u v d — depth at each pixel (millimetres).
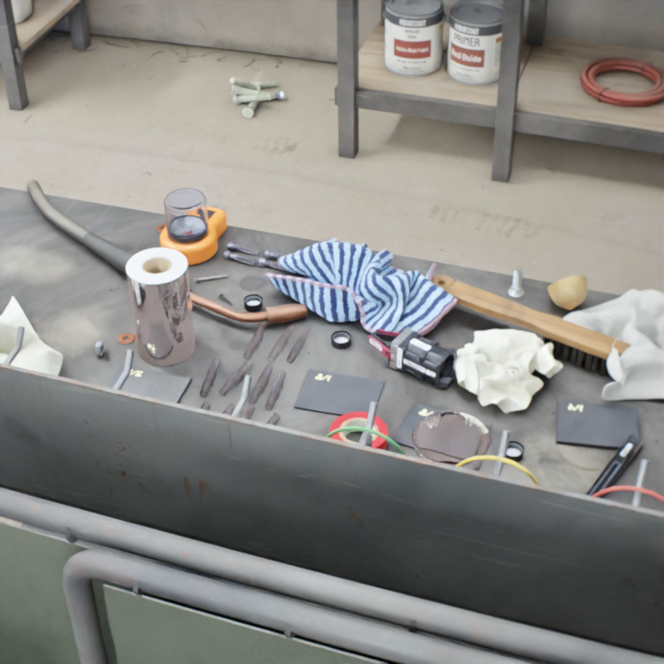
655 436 1463
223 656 907
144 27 4324
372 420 1277
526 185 3466
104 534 909
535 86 3463
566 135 3327
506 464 1448
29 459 1433
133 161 3723
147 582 872
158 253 1601
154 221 1908
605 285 3082
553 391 1540
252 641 880
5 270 1836
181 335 1613
